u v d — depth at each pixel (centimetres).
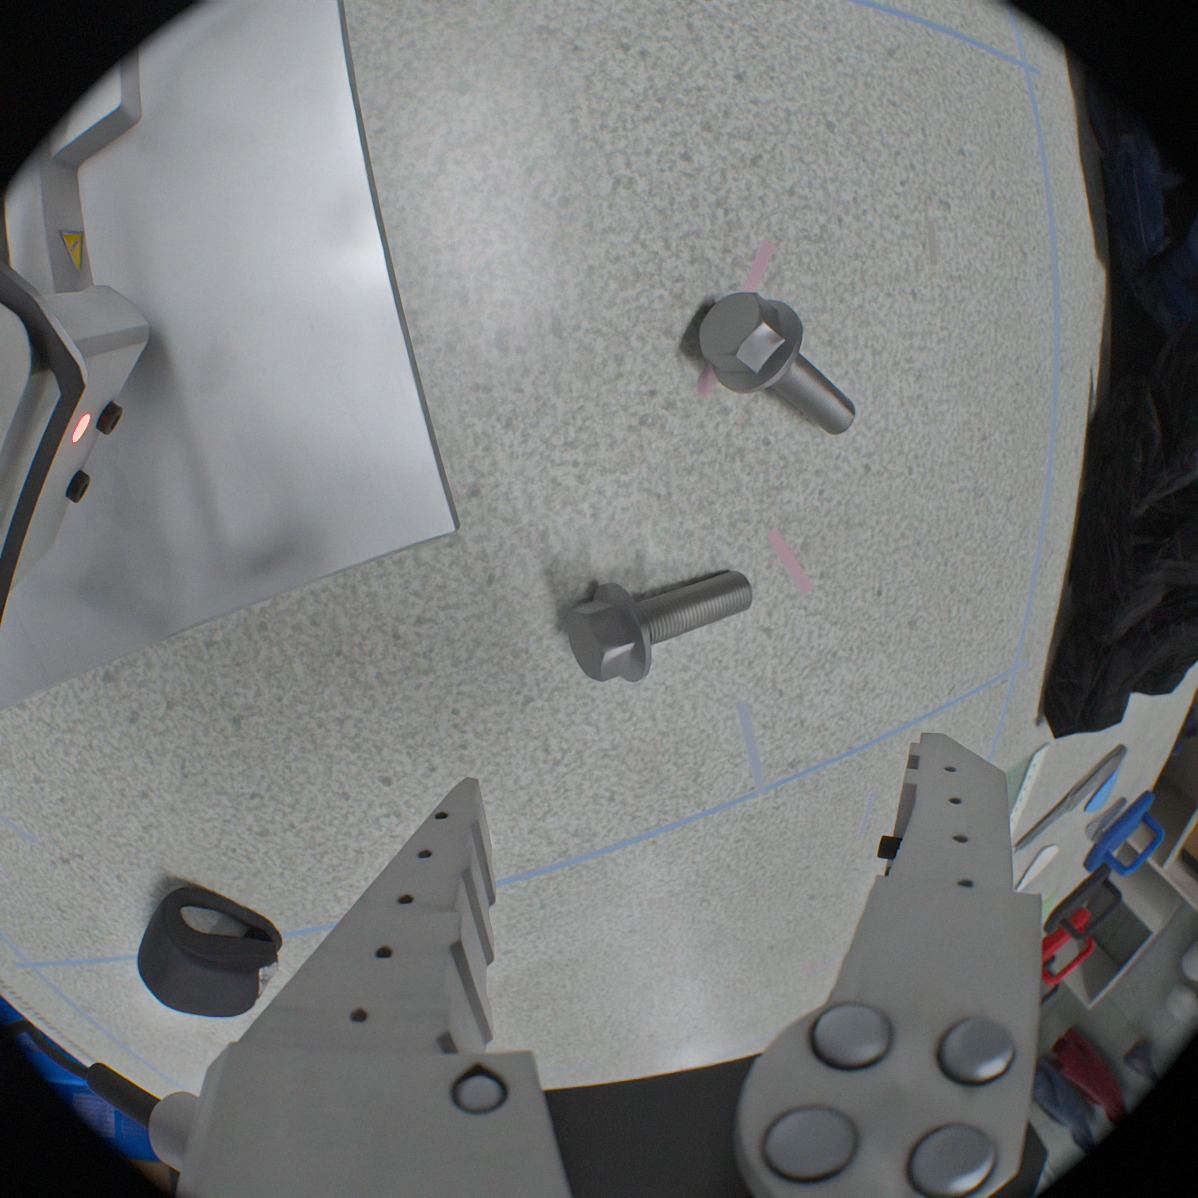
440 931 6.6
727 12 11.6
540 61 11.3
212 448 12.2
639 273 14.7
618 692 20.0
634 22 11.3
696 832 24.4
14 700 12.3
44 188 6.6
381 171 11.6
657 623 17.3
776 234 15.2
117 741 15.1
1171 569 23.0
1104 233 18.5
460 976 6.5
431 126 11.4
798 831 26.8
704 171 13.8
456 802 9.5
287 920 20.0
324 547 14.1
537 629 18.2
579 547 17.5
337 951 6.1
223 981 15.9
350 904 20.5
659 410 16.5
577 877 23.4
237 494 12.8
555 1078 32.1
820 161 14.4
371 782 18.6
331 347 12.2
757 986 33.6
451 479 15.6
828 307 16.6
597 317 14.9
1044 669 29.3
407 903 7.3
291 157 9.9
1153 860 135.0
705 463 17.6
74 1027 19.3
